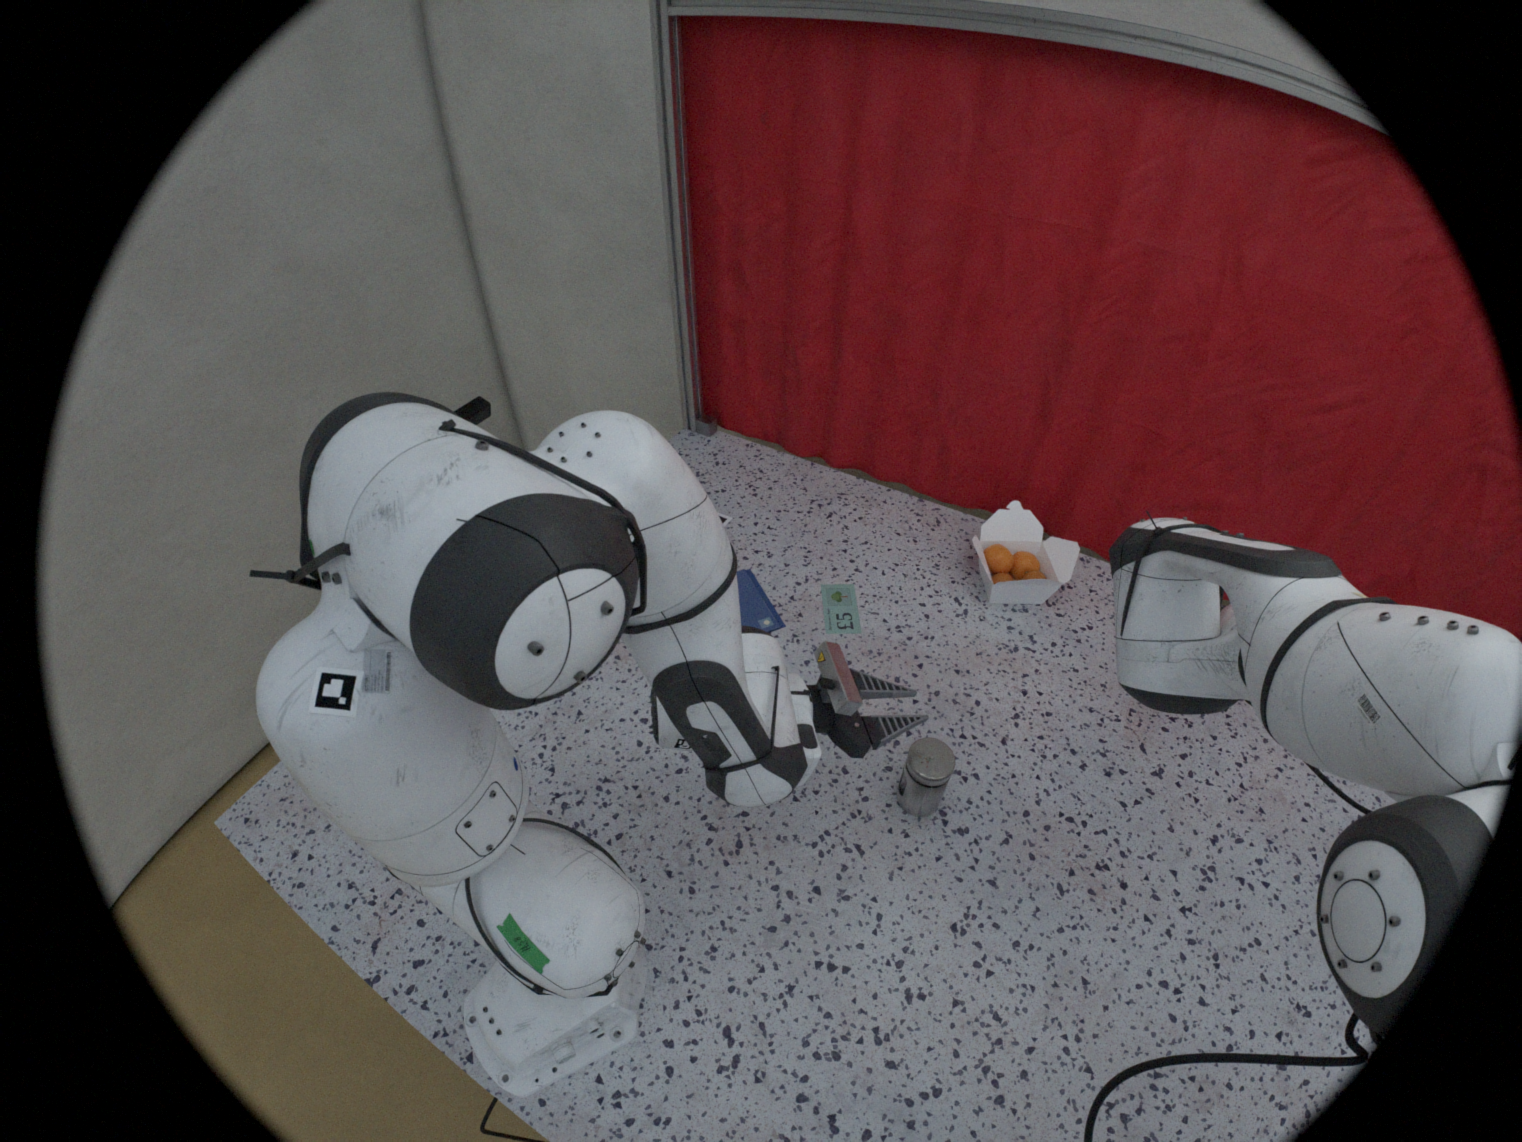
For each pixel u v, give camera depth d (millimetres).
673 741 696
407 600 265
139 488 1252
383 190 1537
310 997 1311
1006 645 1141
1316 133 729
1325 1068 651
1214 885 836
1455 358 788
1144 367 1056
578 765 955
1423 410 857
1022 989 750
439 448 293
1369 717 304
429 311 1803
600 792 926
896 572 1267
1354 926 232
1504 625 942
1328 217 795
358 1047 1250
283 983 1323
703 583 437
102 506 1181
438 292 1807
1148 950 779
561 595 268
